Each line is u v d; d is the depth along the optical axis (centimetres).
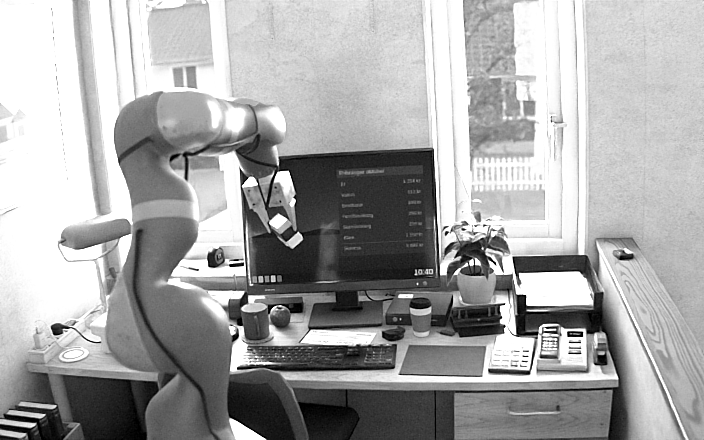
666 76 221.8
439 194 260.4
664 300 184.0
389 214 221.7
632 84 224.5
